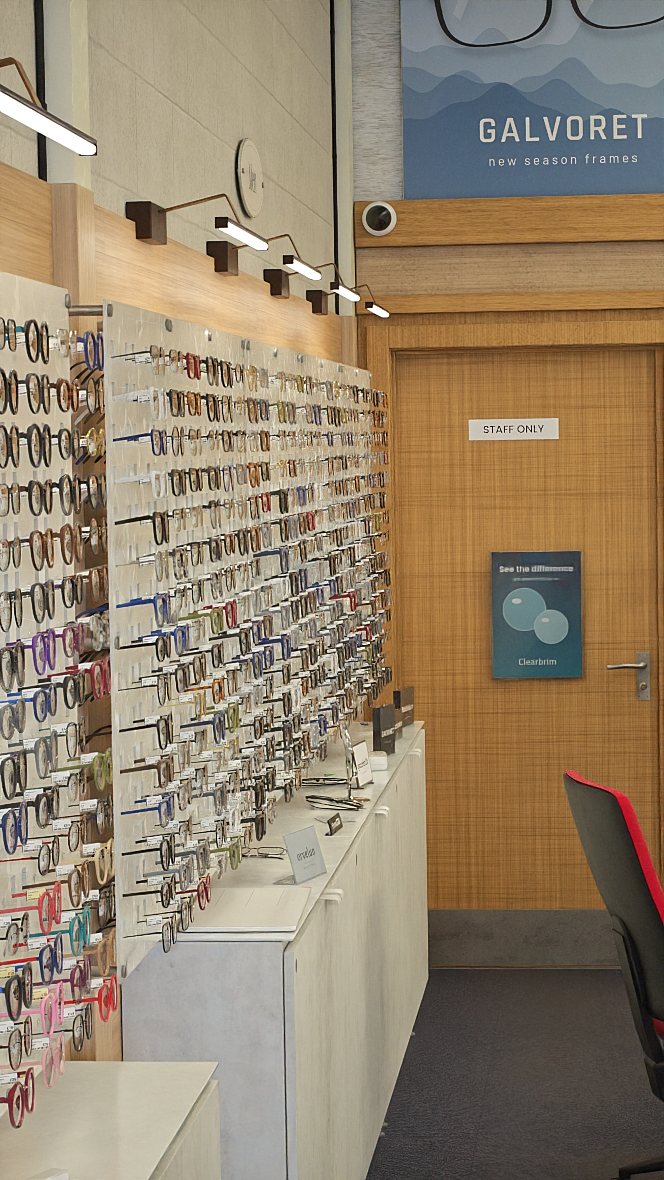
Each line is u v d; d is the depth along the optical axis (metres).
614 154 9.074
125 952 4.106
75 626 3.582
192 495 4.886
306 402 6.803
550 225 9.073
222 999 4.767
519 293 9.114
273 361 6.121
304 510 6.728
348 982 5.758
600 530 9.238
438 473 9.277
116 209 4.942
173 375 4.676
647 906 6.133
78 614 4.293
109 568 4.030
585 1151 6.945
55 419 3.655
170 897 4.142
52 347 3.509
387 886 6.826
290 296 7.567
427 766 9.336
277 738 6.134
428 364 9.260
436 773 9.335
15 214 3.995
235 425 5.467
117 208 4.952
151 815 4.357
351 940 5.837
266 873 5.461
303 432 6.153
